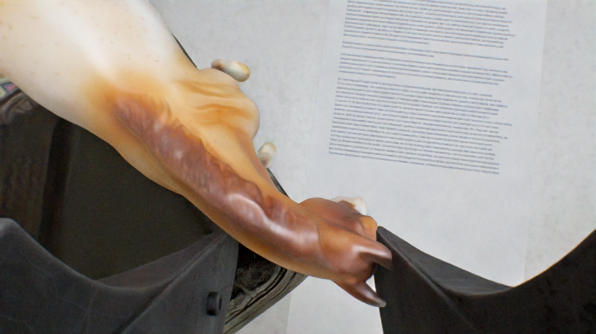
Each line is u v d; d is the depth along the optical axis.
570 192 0.516
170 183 0.138
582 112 0.524
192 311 0.102
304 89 0.546
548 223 0.514
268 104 0.547
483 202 0.520
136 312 0.073
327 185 0.533
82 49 0.133
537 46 0.534
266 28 0.557
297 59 0.550
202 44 0.560
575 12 0.535
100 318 0.061
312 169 0.536
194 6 0.565
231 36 0.558
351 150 0.535
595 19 0.533
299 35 0.553
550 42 0.534
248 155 0.143
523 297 0.056
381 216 0.526
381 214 0.526
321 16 0.554
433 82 0.537
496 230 0.516
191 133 0.131
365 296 0.127
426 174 0.527
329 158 0.536
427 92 0.536
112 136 0.141
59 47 0.131
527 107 0.527
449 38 0.541
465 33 0.540
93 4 0.135
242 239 0.124
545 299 0.051
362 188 0.530
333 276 0.125
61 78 0.135
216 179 0.122
